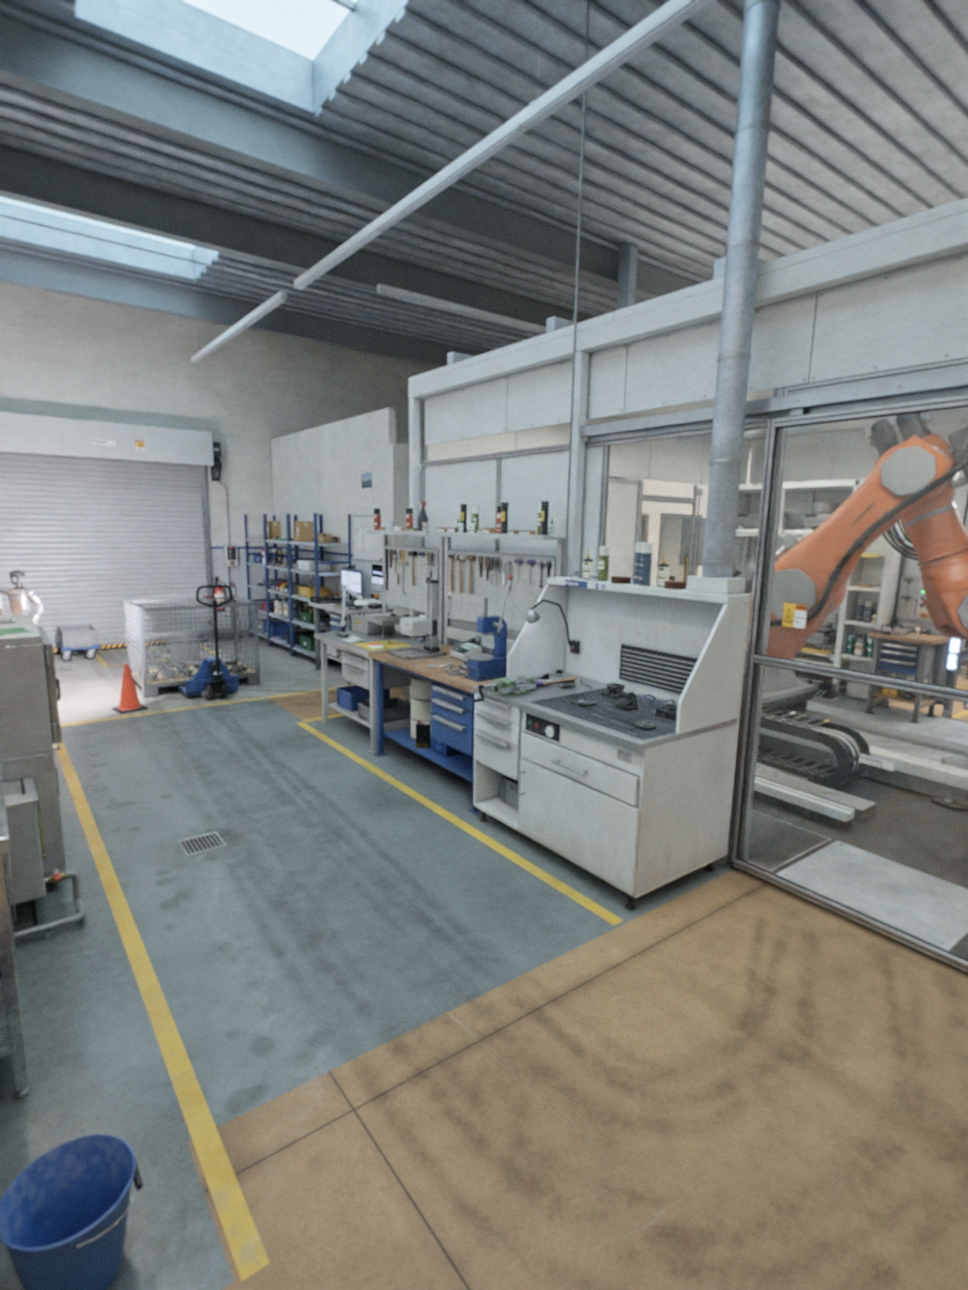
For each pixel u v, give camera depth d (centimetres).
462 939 304.1
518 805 416.8
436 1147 201.8
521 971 282.8
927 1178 195.0
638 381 402.4
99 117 528.5
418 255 784.8
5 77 421.5
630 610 406.8
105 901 328.9
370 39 442.7
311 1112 213.0
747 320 320.6
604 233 717.3
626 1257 172.2
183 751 546.8
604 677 429.2
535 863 374.5
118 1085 221.8
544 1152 200.8
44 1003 258.7
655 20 306.2
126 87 459.3
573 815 351.2
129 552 974.3
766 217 664.3
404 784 485.8
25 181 580.6
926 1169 197.8
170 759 527.8
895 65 446.4
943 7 402.5
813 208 653.5
